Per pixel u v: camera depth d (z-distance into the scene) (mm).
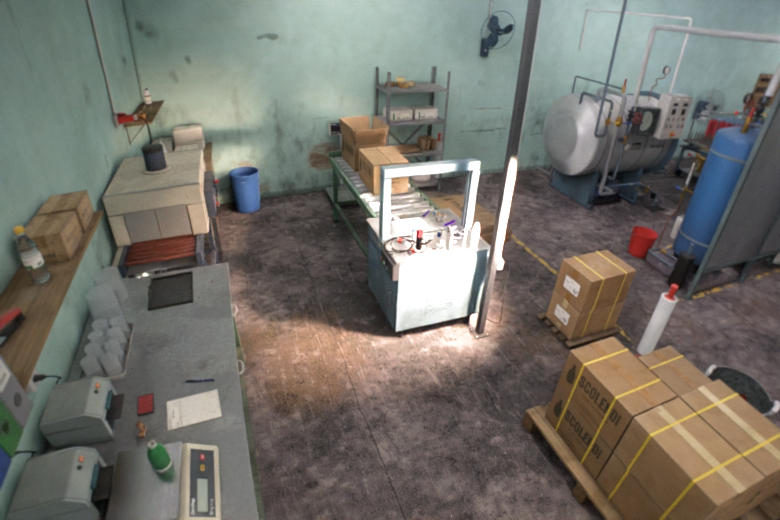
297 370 2897
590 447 2089
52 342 1648
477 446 2425
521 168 6336
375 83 4956
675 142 4982
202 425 1564
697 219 3689
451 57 5077
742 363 2983
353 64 4751
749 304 3632
